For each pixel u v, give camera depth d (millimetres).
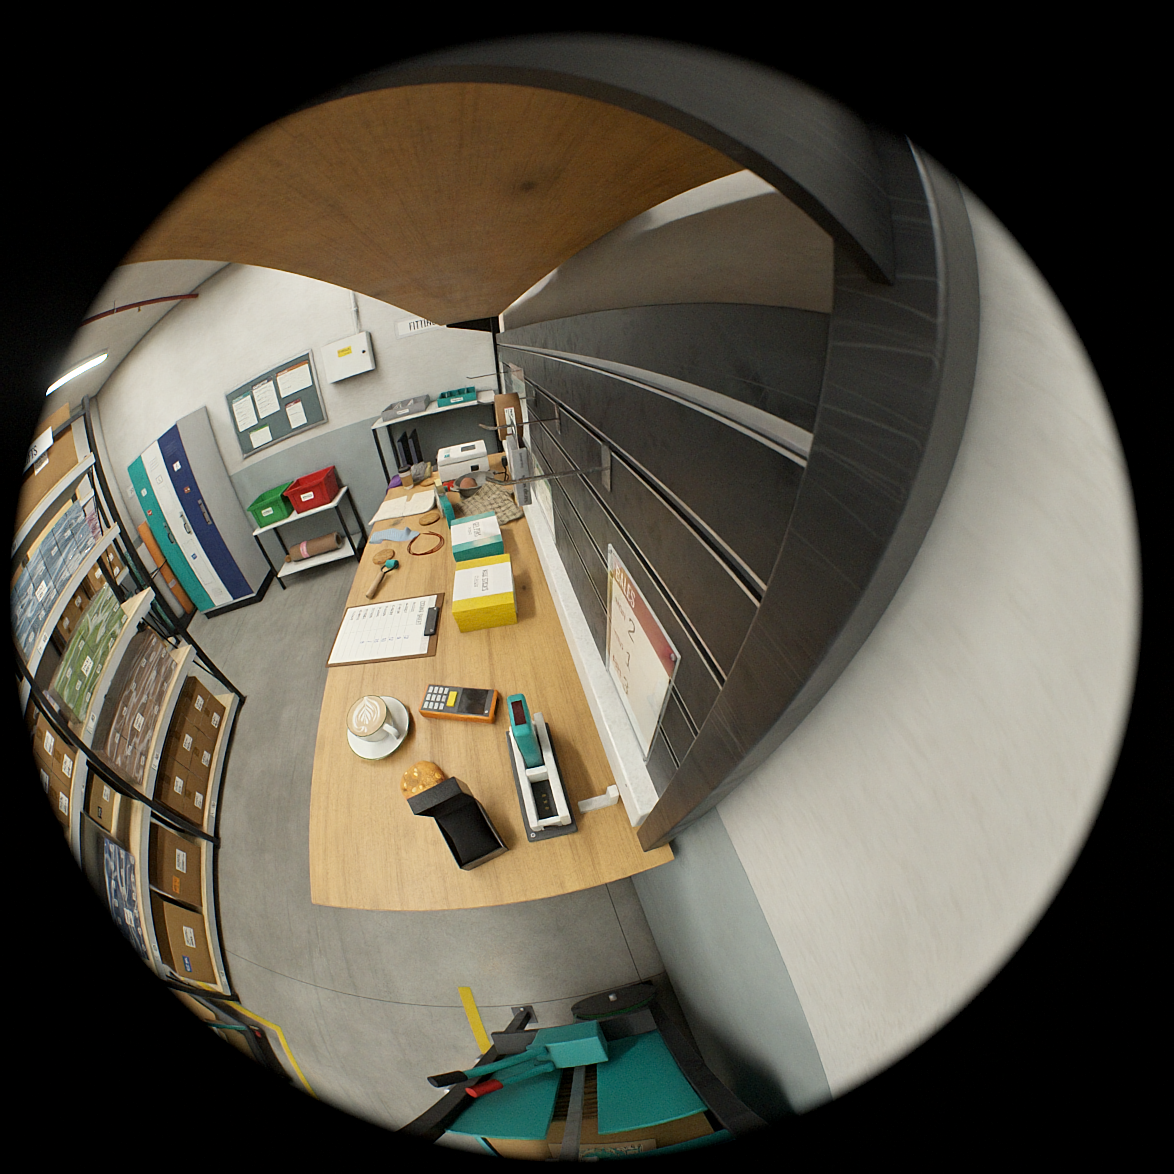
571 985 725
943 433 50
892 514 68
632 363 225
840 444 79
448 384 2219
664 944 705
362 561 1110
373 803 524
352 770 570
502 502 1293
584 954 830
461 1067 339
